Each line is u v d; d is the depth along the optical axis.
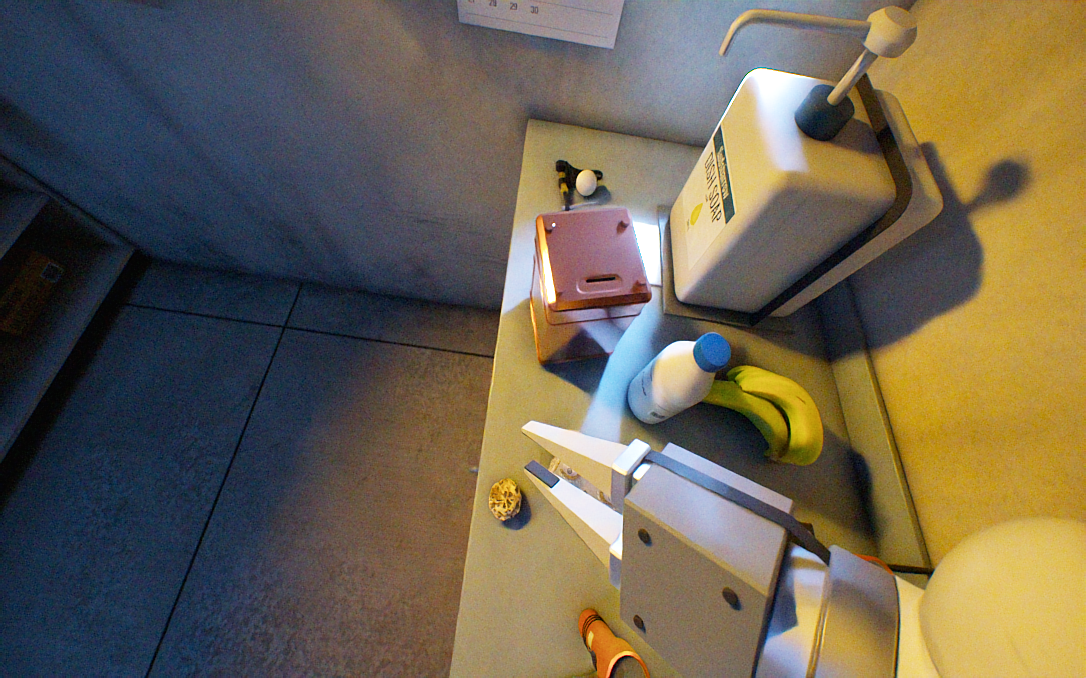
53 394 1.283
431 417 1.386
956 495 0.426
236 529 1.194
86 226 1.321
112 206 1.230
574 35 0.623
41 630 1.058
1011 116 0.412
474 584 0.442
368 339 1.490
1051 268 0.367
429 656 1.113
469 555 0.453
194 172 1.037
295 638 1.101
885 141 0.402
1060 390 0.353
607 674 0.294
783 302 0.537
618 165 0.736
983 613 0.098
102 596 1.099
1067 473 0.342
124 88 0.822
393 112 0.797
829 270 0.461
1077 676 0.079
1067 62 0.372
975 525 0.406
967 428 0.422
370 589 1.164
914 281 0.498
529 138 0.743
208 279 1.522
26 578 1.100
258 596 1.132
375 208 1.083
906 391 0.493
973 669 0.097
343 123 0.836
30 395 1.196
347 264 1.385
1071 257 0.355
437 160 0.899
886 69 0.574
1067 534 0.100
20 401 1.186
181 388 1.347
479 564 0.451
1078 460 0.337
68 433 1.258
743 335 0.609
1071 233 0.356
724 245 0.474
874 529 0.502
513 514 0.461
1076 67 0.365
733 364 0.587
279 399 1.363
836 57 0.611
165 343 1.405
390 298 1.561
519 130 0.800
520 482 0.491
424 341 1.500
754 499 0.173
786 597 0.143
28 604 1.078
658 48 0.629
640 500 0.177
